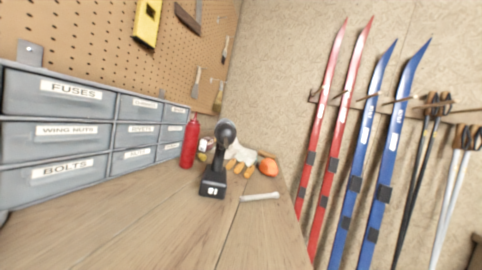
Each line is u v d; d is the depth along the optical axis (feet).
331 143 2.415
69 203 0.630
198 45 2.013
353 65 2.384
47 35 0.739
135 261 0.476
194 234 0.633
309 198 2.688
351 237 2.397
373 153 2.291
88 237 0.512
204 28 2.057
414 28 2.112
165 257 0.511
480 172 1.824
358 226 2.358
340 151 2.487
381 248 2.228
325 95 2.504
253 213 0.885
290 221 0.899
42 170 0.579
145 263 0.477
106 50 0.997
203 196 0.911
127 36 1.105
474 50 1.863
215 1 2.170
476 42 1.857
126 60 1.138
